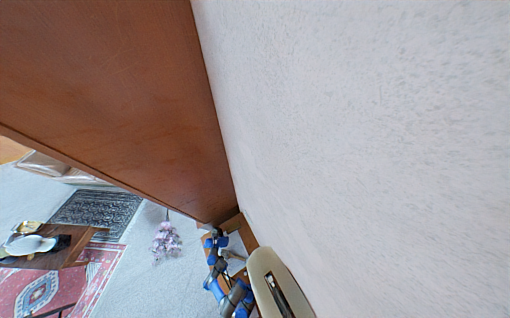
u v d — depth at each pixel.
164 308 1.454
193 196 0.769
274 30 0.106
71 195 2.221
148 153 0.410
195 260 1.715
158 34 0.241
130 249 1.776
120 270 1.644
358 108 0.078
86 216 2.021
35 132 0.251
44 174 2.002
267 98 0.154
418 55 0.053
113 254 1.738
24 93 0.213
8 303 1.457
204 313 1.436
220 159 0.637
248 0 0.117
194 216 1.015
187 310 1.447
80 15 0.190
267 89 0.146
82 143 0.302
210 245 1.052
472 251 0.062
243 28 0.139
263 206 0.407
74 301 1.474
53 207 2.101
